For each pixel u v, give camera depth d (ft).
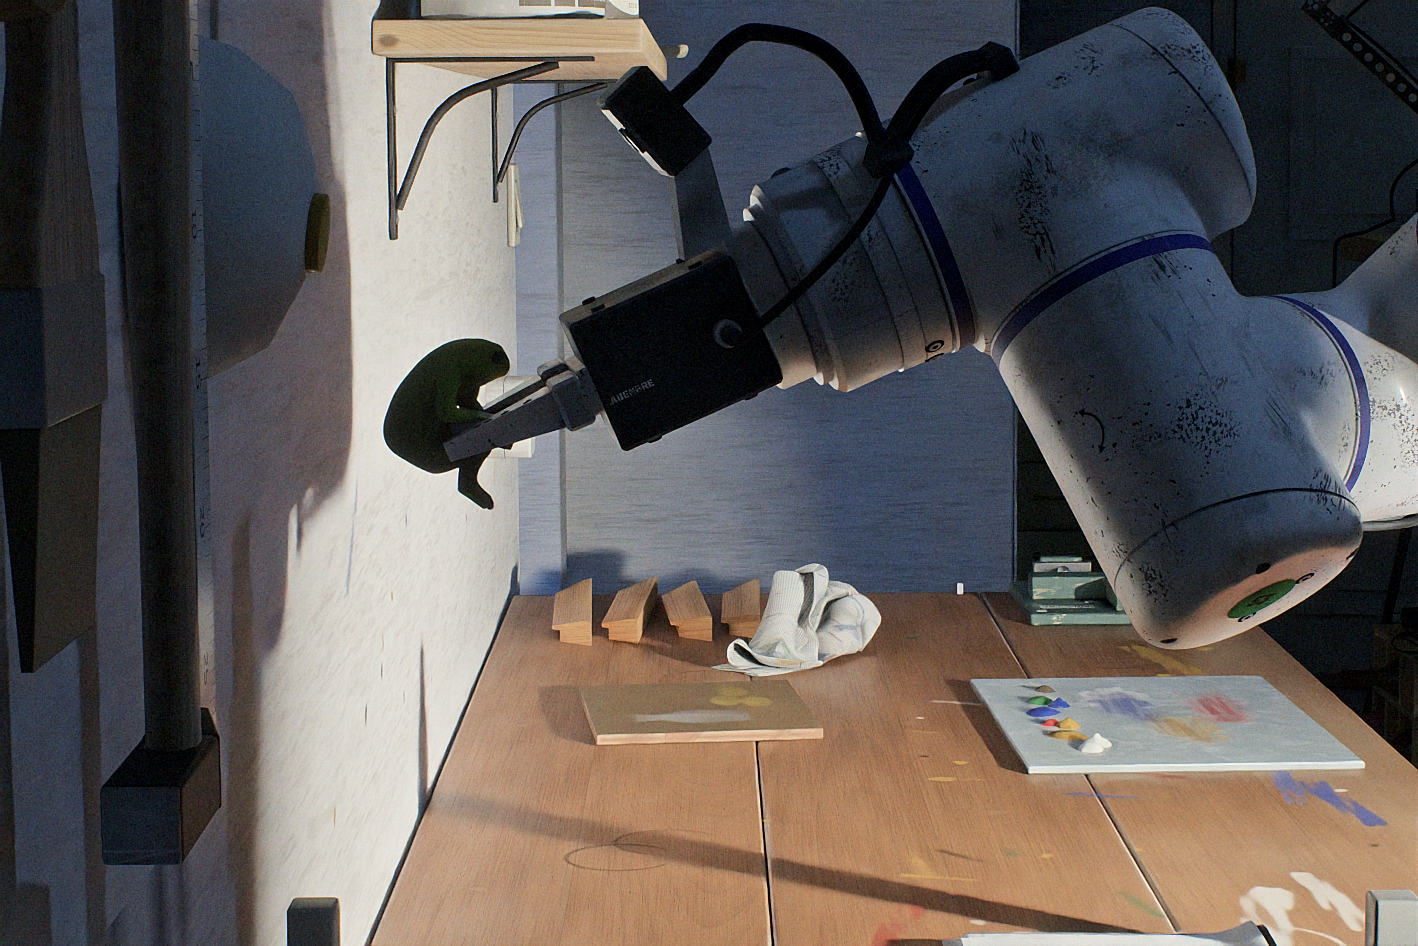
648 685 7.996
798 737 7.415
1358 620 21.994
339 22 5.322
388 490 6.085
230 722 4.057
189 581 2.757
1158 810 6.633
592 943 5.585
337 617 5.234
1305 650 22.058
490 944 5.582
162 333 2.707
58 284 2.296
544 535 13.209
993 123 4.005
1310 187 21.675
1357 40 17.922
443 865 6.183
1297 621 22.040
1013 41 13.491
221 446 3.998
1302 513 3.795
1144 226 3.948
